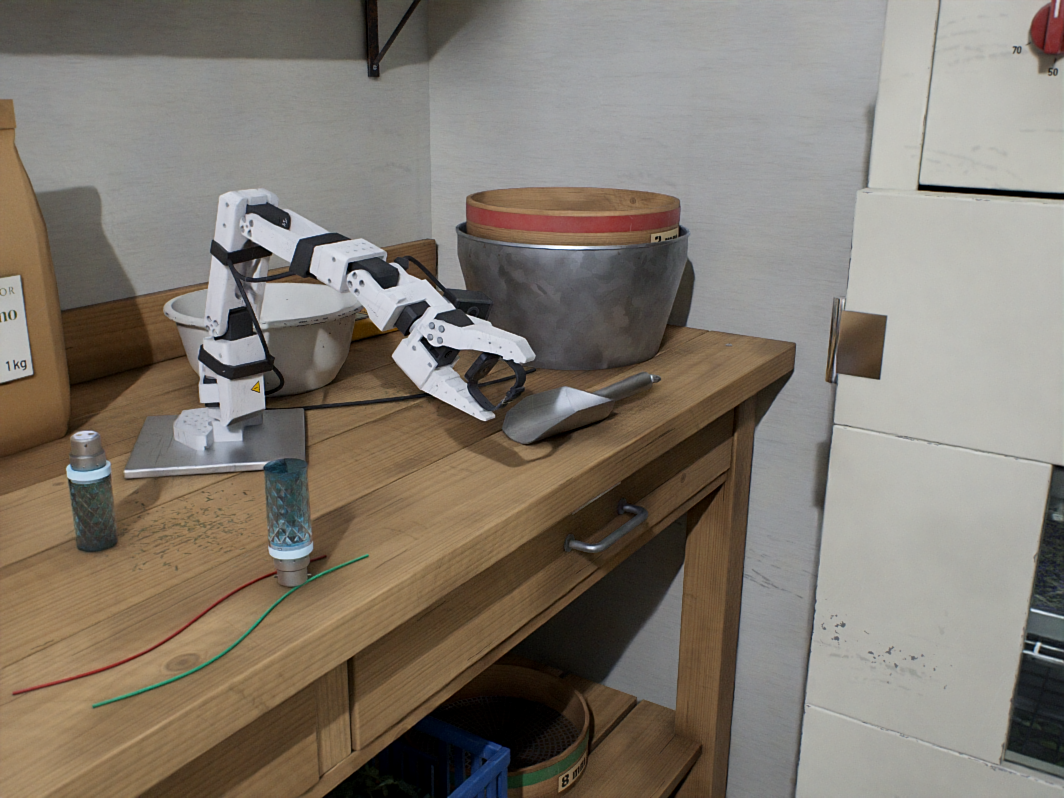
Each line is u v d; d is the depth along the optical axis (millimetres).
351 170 1670
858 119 1428
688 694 1655
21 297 1021
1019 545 920
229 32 1424
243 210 961
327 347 1246
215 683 668
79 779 584
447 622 955
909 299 919
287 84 1527
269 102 1504
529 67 1682
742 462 1539
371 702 877
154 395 1253
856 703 1043
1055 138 863
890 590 994
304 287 1392
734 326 1600
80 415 1177
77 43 1241
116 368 1334
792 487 1614
